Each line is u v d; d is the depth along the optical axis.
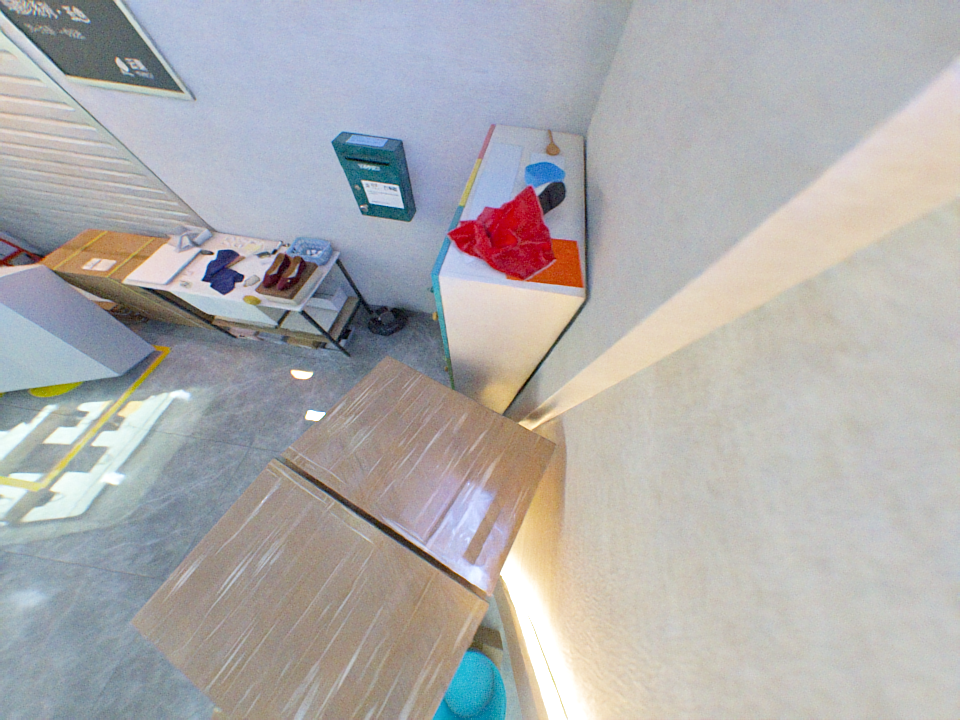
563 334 0.702
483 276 0.555
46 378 1.701
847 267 0.213
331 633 0.515
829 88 0.174
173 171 1.352
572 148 0.871
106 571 1.406
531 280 0.556
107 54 0.939
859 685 0.166
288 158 1.193
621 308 0.403
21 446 1.670
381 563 0.555
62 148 1.322
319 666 0.497
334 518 0.587
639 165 0.442
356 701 0.479
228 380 1.965
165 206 1.580
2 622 1.292
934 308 0.167
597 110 0.835
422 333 2.276
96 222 1.823
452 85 0.875
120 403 1.836
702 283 0.265
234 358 2.055
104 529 1.492
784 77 0.208
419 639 0.509
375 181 1.127
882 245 0.196
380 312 2.010
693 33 0.356
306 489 0.610
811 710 0.184
